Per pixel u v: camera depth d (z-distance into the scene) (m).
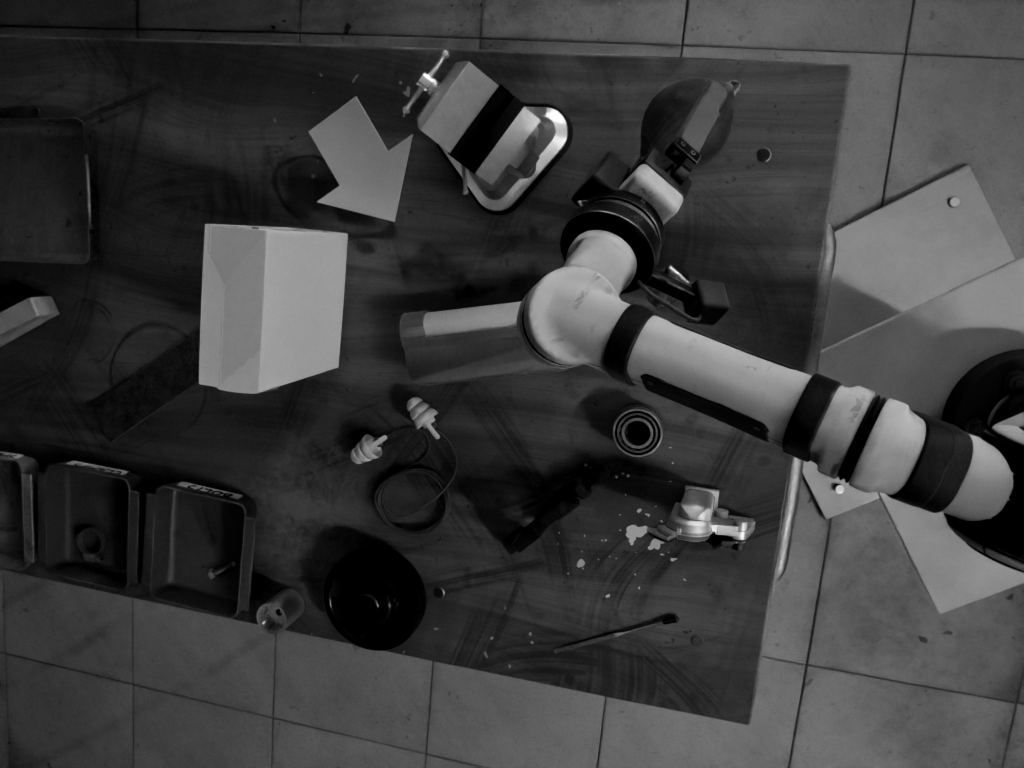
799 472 0.940
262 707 2.147
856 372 0.982
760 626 0.933
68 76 1.036
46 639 2.285
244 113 0.987
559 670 1.000
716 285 0.614
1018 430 0.459
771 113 0.849
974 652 1.704
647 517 0.945
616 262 0.569
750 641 0.939
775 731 1.831
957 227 1.578
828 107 0.835
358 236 0.974
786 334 0.879
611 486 0.950
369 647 1.015
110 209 1.050
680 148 0.604
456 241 0.949
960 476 0.446
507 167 0.868
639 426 0.931
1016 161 1.550
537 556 0.984
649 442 0.900
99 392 1.096
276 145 0.983
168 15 1.913
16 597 2.288
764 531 0.916
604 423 0.940
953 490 0.448
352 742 2.098
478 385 0.969
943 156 1.578
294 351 0.886
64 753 2.334
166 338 1.059
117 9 1.941
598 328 0.522
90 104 1.034
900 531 0.997
